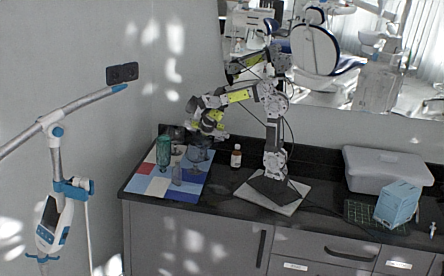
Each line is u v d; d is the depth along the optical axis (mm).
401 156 1771
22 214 1672
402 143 1836
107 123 1821
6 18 1346
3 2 1321
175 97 1939
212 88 1884
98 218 2000
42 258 1339
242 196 1628
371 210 1620
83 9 1534
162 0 1745
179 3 1738
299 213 1571
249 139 1942
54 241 1238
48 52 1496
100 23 1609
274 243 1599
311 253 1588
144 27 1774
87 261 2055
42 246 1267
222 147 1989
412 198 1497
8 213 1622
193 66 1853
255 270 1681
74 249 1959
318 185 1763
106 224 2057
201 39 1790
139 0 1703
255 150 1963
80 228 1937
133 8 1696
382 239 1476
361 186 1704
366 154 1764
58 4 1457
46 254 1350
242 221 1580
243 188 1680
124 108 1861
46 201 1273
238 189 1671
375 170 1647
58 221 1235
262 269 1671
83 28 1563
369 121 1818
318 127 1875
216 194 1646
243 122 1933
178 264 1745
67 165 1746
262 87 1482
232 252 1660
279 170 1593
